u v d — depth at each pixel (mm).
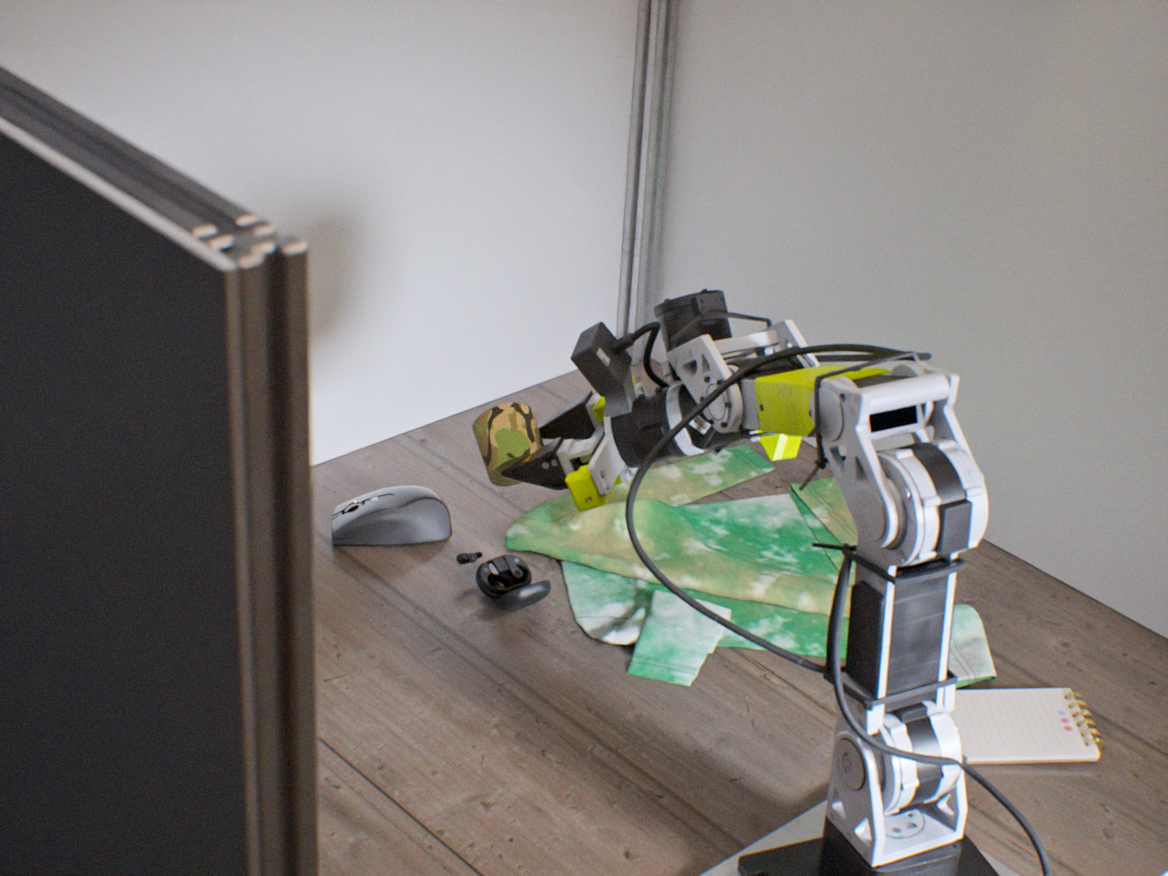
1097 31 1672
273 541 763
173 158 1734
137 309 744
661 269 2181
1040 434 1848
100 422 798
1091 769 1638
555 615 1791
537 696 1686
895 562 1325
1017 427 1867
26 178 783
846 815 1422
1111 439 1788
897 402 1320
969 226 1838
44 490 862
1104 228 1726
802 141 1965
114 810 912
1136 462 1775
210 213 731
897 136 1871
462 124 1945
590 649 1748
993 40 1755
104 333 771
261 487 738
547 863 1506
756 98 1995
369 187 1898
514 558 1819
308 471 751
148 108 1697
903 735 1382
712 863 1515
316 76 1802
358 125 1858
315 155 1838
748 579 1823
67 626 889
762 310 2080
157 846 886
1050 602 1851
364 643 1739
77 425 816
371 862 1497
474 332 2074
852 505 1339
